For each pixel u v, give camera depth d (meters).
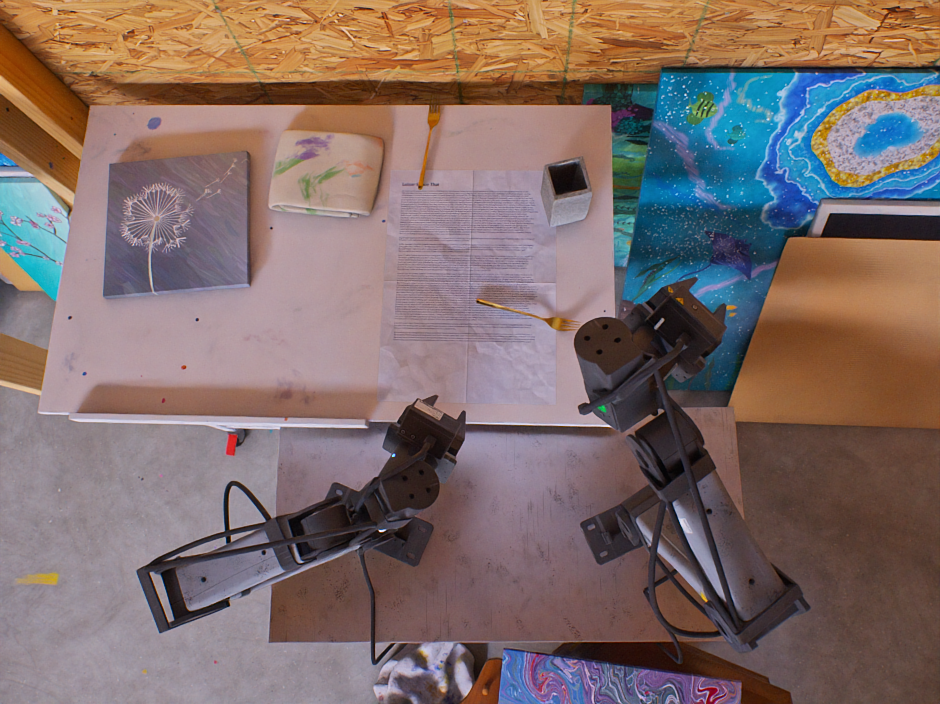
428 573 1.202
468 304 1.235
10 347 1.397
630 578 1.186
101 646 1.874
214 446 1.985
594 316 1.221
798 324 1.680
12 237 1.832
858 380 1.800
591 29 1.199
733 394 1.864
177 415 1.195
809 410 1.890
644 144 1.495
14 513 1.965
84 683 1.855
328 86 1.381
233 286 1.250
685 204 1.496
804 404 1.875
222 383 1.222
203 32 1.233
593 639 1.167
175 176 1.297
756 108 1.327
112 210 1.286
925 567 1.834
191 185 1.291
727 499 0.756
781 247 1.570
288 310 1.247
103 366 1.238
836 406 1.873
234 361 1.230
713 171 1.433
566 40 1.228
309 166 1.282
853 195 1.460
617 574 1.189
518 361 1.208
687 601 1.174
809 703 1.772
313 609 1.196
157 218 1.279
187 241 1.266
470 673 1.789
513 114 1.317
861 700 1.768
